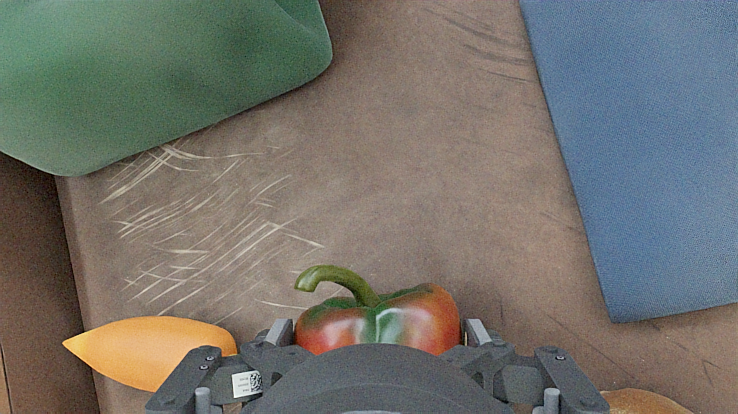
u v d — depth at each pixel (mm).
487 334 255
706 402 269
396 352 153
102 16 289
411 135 328
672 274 261
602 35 286
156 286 389
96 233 411
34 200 436
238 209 368
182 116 350
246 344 239
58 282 432
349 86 344
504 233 306
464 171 316
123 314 398
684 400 272
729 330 267
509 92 309
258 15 297
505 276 305
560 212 297
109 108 331
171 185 389
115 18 289
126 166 404
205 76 318
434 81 325
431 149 323
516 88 308
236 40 302
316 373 145
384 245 331
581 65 290
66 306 432
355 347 156
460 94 319
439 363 154
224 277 369
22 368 388
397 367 142
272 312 355
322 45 336
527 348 299
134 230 398
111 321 402
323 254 345
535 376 228
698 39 272
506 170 308
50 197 449
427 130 325
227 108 352
